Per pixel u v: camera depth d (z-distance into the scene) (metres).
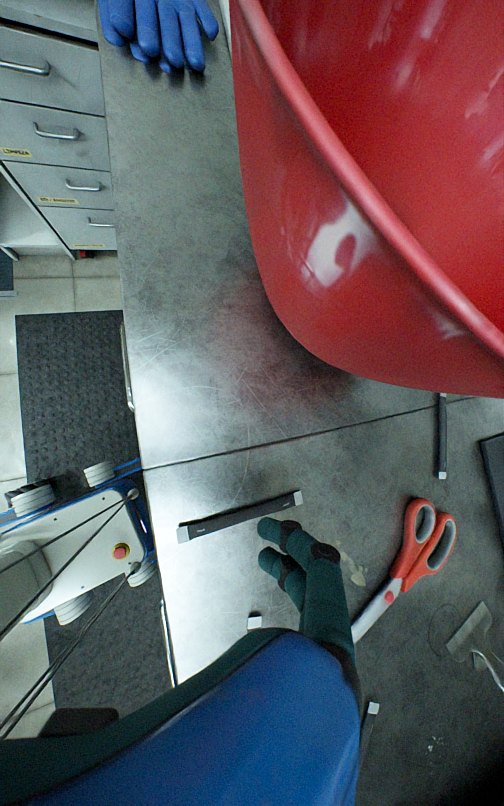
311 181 0.051
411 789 0.179
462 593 0.223
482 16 0.117
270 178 0.064
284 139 0.051
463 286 0.191
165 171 0.189
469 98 0.142
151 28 0.193
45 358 0.839
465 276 0.189
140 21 0.190
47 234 0.820
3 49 0.383
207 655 0.150
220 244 0.195
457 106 0.147
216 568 0.160
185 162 0.196
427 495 0.225
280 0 0.090
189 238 0.187
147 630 0.816
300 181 0.054
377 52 0.129
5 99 0.446
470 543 0.235
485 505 0.249
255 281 0.200
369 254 0.052
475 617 0.220
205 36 0.224
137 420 0.158
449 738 0.197
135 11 0.198
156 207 0.183
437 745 0.192
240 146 0.080
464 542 0.232
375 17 0.116
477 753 0.204
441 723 0.196
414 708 0.190
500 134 0.147
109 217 0.752
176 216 0.187
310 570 0.094
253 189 0.079
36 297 0.859
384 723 0.180
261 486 0.177
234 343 0.187
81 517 0.538
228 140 0.213
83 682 0.739
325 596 0.076
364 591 0.191
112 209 0.726
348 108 0.150
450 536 0.216
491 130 0.148
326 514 0.190
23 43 0.381
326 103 0.142
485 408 0.271
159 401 0.164
